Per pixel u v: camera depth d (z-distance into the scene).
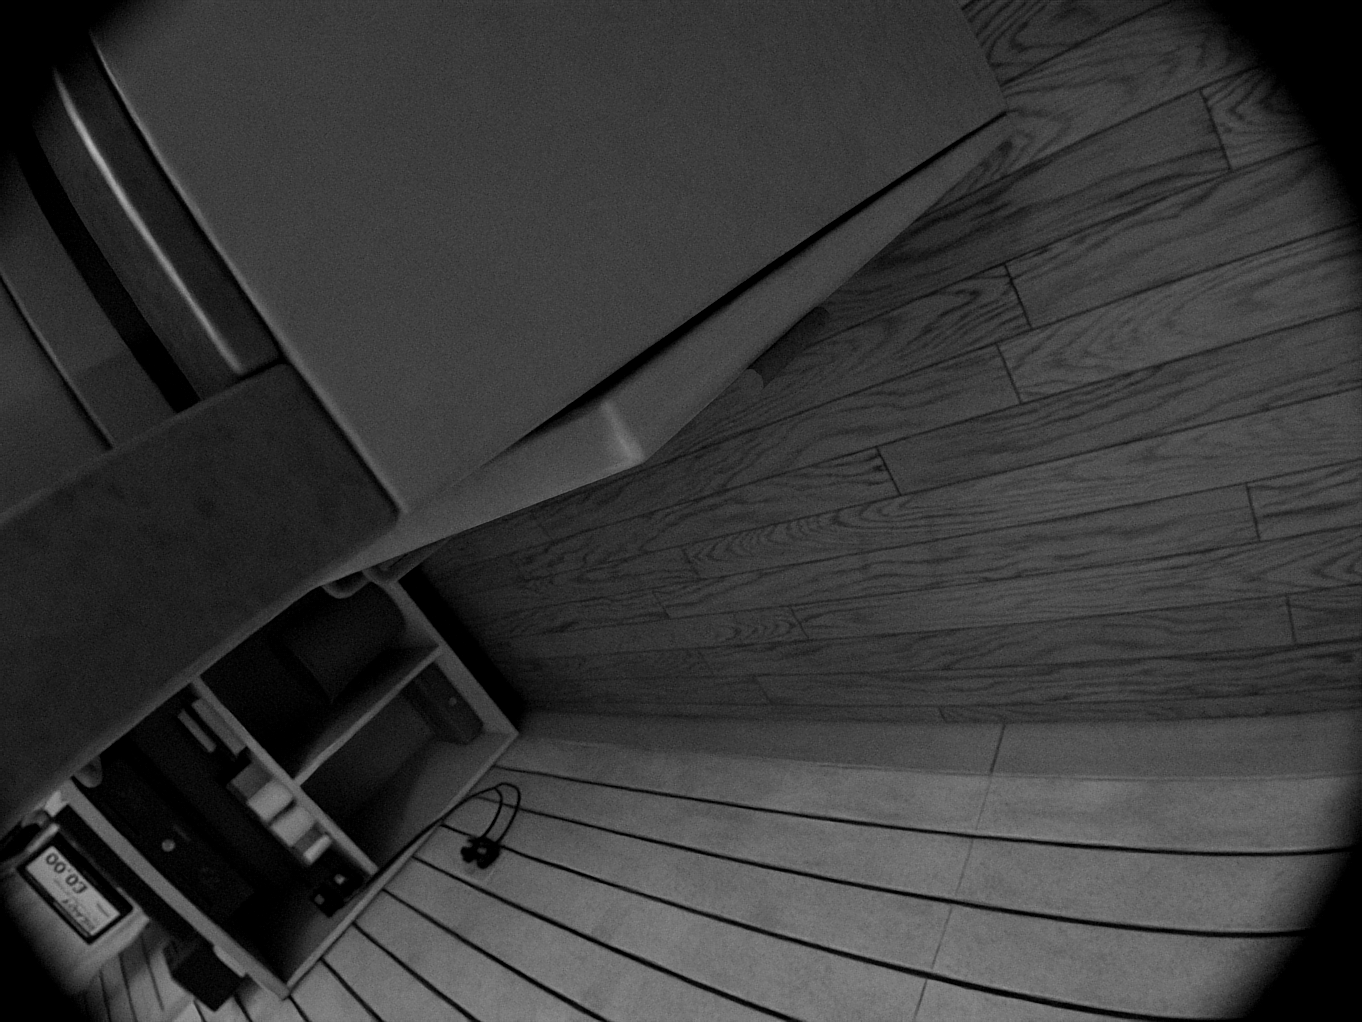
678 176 0.168
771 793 1.129
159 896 1.224
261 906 1.685
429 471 0.107
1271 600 0.662
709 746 1.326
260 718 1.776
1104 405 0.659
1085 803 0.795
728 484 1.006
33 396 0.091
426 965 1.190
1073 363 0.654
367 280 0.105
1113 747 0.832
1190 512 0.666
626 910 1.067
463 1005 1.053
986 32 0.531
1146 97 0.493
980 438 0.755
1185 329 0.578
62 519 0.072
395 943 1.297
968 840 0.848
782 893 0.938
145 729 1.577
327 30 0.106
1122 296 0.594
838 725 1.176
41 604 0.069
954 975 0.704
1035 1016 0.617
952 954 0.727
